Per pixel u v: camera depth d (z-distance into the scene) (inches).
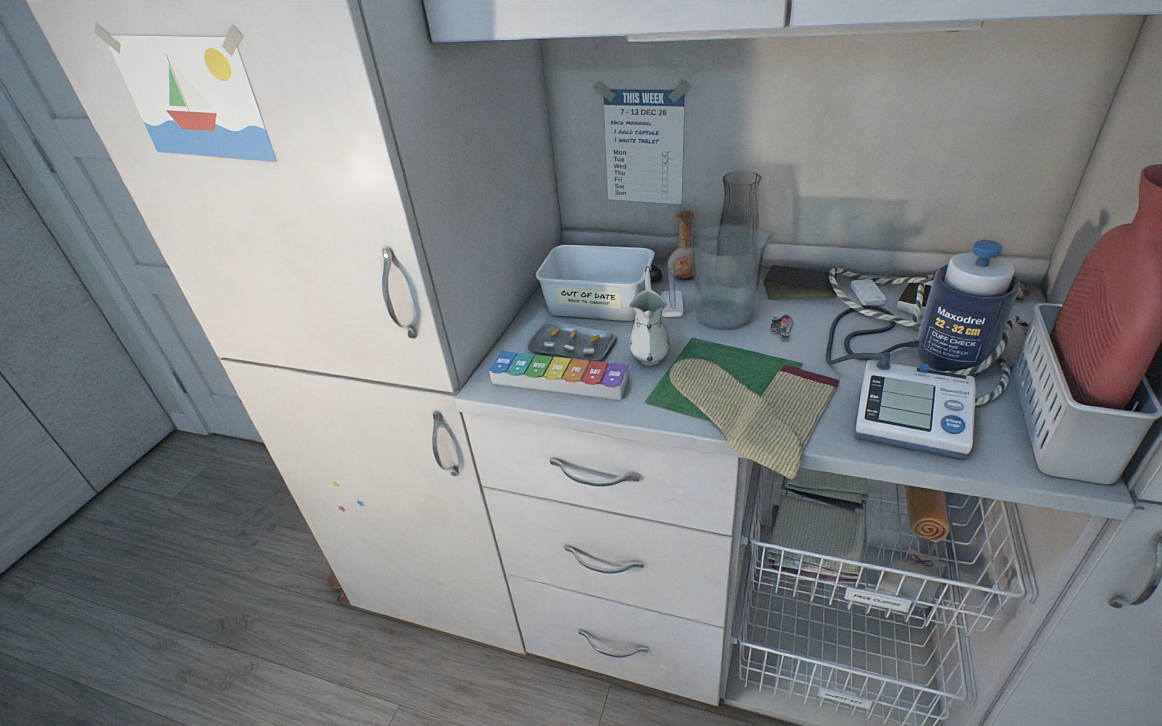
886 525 60.35
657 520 41.70
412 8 31.49
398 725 58.91
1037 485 30.74
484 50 38.56
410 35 31.61
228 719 60.78
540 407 38.78
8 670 67.05
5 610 73.24
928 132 41.32
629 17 29.35
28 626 71.22
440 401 41.50
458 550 52.19
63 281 79.35
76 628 70.44
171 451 93.30
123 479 89.35
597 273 49.10
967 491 31.80
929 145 41.75
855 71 40.58
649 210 50.86
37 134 68.89
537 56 45.67
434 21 32.35
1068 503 30.34
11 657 68.26
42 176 71.82
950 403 32.93
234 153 34.45
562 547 47.10
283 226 36.61
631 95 45.88
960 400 33.04
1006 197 42.13
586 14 29.86
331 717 60.06
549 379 38.97
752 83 42.92
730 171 46.94
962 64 38.57
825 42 40.16
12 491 76.95
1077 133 38.80
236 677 64.13
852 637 57.71
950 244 45.05
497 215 42.92
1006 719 42.47
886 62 39.76
